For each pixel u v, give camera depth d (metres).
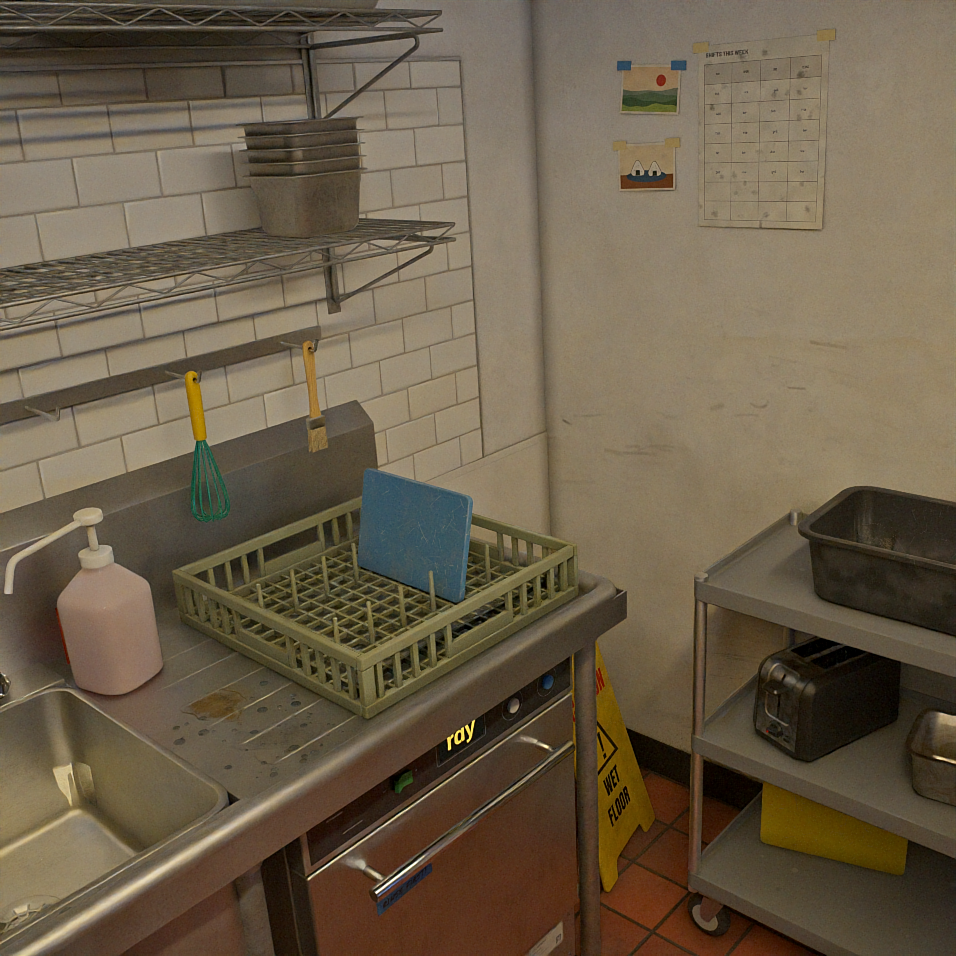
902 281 1.966
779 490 2.279
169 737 1.482
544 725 1.799
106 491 1.760
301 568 1.986
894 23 1.839
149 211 1.740
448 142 2.226
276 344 1.978
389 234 1.691
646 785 2.727
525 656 1.630
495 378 2.500
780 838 2.248
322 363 2.085
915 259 1.937
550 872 1.910
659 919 2.280
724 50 2.065
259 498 1.968
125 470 1.802
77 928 1.108
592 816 1.990
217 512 1.869
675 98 2.167
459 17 2.186
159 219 1.757
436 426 2.371
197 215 1.810
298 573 1.970
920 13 1.805
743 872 2.191
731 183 2.139
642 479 2.525
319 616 1.812
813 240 2.060
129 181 1.704
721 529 2.412
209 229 1.833
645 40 2.176
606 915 2.300
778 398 2.215
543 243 2.516
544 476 2.716
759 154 2.079
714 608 2.492
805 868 2.190
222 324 1.892
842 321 2.069
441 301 2.303
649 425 2.463
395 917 1.593
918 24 1.813
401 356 2.245
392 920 1.589
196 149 1.783
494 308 2.448
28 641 1.672
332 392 2.119
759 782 2.553
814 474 2.210
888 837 2.132
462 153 2.264
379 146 2.085
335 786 1.365
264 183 1.695
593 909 2.068
